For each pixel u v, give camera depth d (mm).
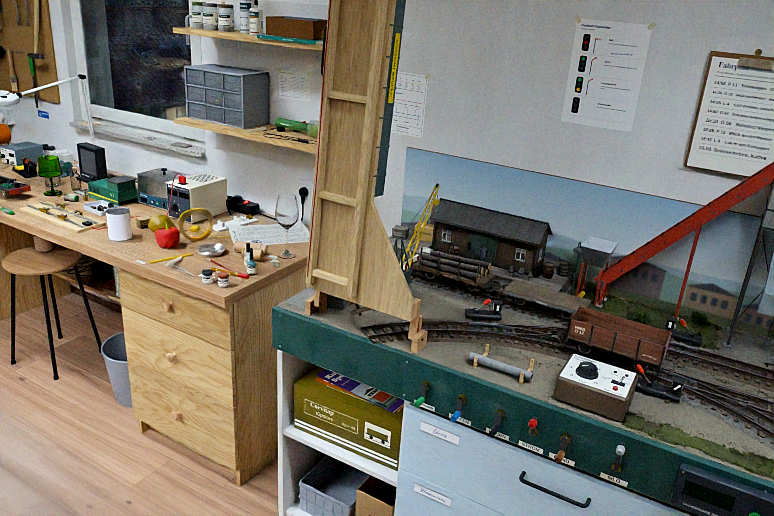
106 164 3152
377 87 1503
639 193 1910
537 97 1983
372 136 1538
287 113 2491
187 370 2254
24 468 2343
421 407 1726
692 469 1318
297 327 1795
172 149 2836
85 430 2563
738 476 1287
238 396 2193
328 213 1655
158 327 2264
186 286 2050
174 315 2196
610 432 1403
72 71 3105
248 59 2508
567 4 1856
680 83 1769
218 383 2187
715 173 1793
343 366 1751
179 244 2333
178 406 2350
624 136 1888
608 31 1821
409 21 2120
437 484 1722
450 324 1781
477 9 1993
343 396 1908
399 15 1485
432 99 2164
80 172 2969
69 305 3502
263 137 2325
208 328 2124
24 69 3238
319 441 1967
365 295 1650
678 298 1945
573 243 2061
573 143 1970
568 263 2043
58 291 3557
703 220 1744
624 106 1861
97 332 3052
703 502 1316
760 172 1644
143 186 2661
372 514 1977
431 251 2058
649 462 1377
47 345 3118
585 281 2079
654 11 1748
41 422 2588
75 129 3194
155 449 2490
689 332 1781
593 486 1472
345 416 1895
